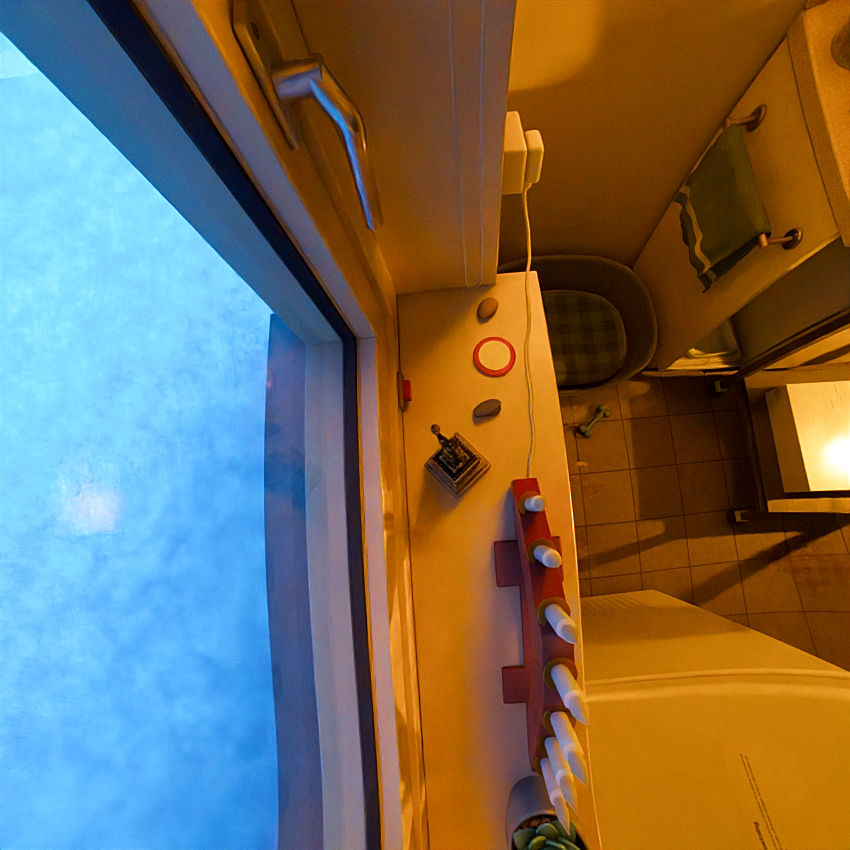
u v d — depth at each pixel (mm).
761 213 754
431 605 473
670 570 1367
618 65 781
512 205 1208
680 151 989
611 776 571
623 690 606
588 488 1472
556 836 341
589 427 1491
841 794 536
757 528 1347
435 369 531
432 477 503
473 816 414
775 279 808
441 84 259
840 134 679
